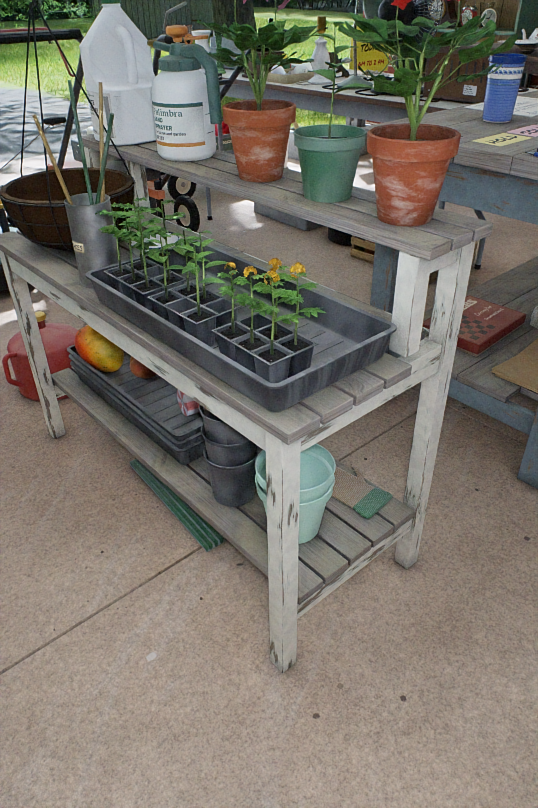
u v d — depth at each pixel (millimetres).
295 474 914
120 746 1076
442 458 1709
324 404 881
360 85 970
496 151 1288
